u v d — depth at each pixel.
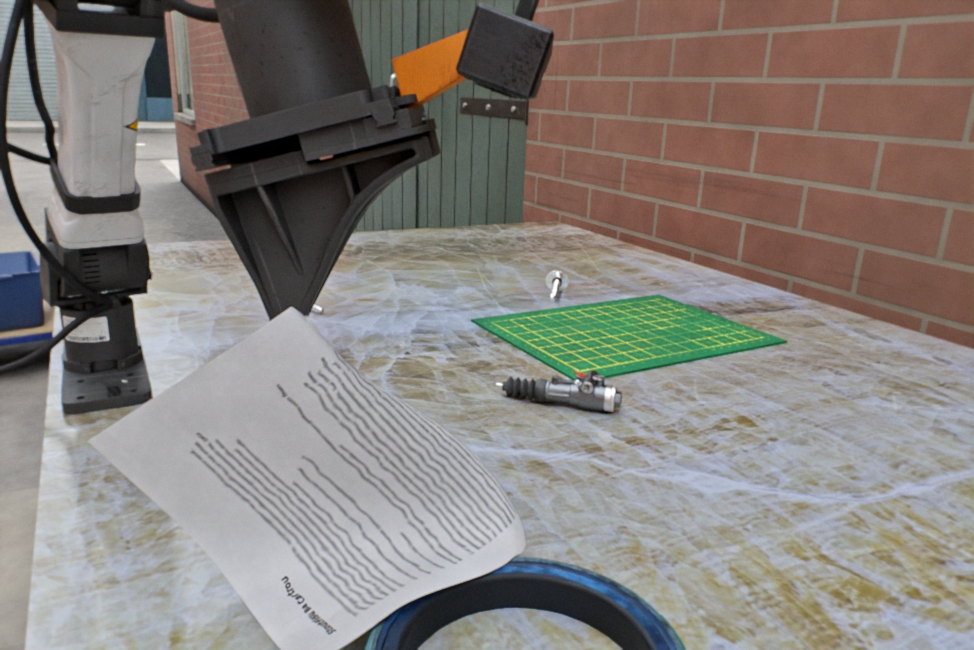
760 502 0.525
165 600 0.406
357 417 0.385
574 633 0.392
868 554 0.469
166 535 0.463
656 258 1.294
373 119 0.310
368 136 0.312
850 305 1.104
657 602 0.418
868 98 1.042
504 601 0.407
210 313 0.903
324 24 0.314
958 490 0.551
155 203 7.229
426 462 0.416
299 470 0.400
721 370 0.776
